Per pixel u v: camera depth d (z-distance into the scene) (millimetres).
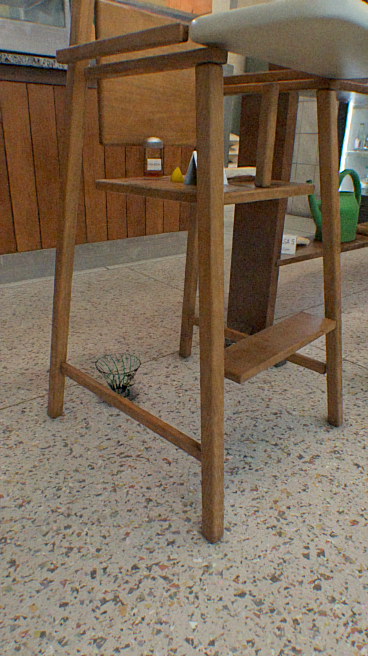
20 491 843
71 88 762
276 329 874
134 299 1876
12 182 1923
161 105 886
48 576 678
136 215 2376
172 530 767
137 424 1053
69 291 935
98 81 778
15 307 1758
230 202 685
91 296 1900
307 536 759
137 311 1746
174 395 1177
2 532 752
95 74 717
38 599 642
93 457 940
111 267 2334
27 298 1860
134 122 851
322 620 622
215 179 604
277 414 1104
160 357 1383
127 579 677
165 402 1145
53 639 589
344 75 782
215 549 732
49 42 1800
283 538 755
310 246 1442
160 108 886
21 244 2037
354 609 637
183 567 699
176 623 615
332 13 426
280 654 578
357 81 1295
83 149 2073
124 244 2381
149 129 882
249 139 1217
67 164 814
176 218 2548
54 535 750
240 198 700
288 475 901
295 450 975
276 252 1250
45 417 1070
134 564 702
